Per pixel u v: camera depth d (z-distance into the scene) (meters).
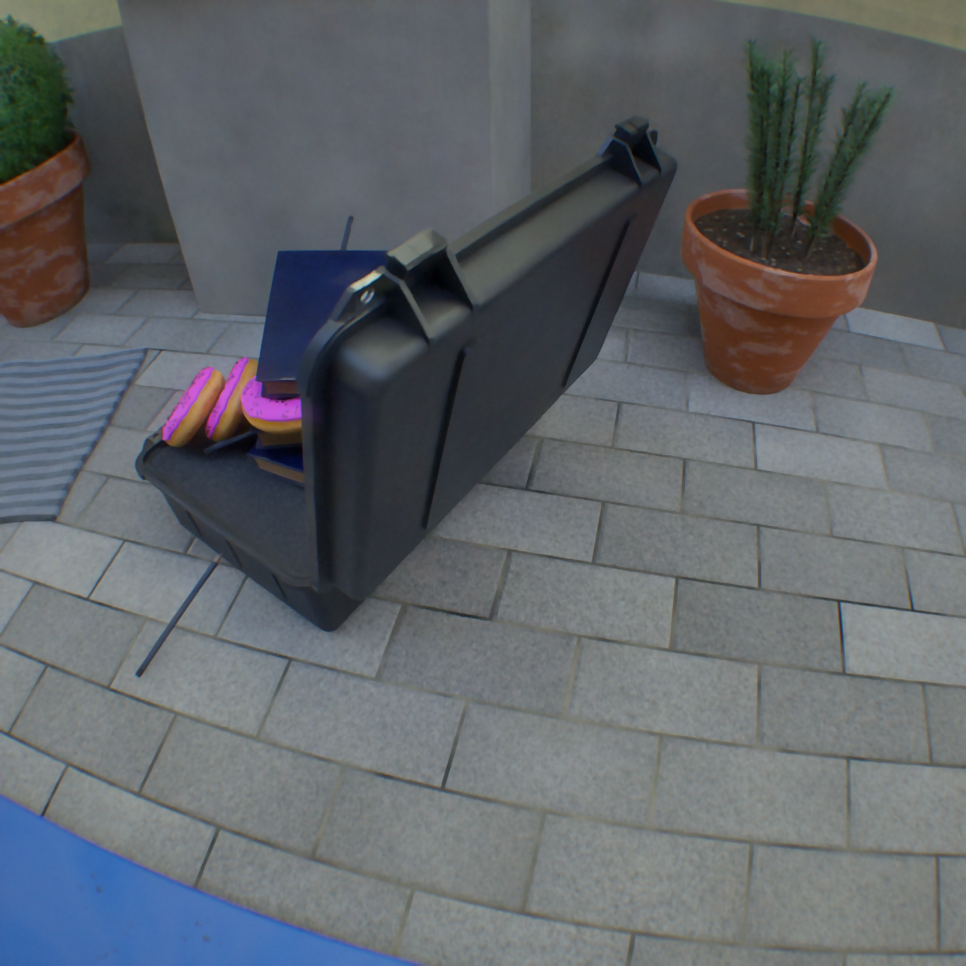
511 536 0.836
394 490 0.500
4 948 0.416
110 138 1.268
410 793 0.620
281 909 0.538
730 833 0.579
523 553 0.818
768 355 0.929
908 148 0.954
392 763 0.641
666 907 0.535
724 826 0.584
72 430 0.990
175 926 0.451
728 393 1.015
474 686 0.699
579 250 0.523
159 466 0.763
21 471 0.930
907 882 0.523
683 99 1.010
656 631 0.738
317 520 0.503
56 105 1.011
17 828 0.494
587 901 0.544
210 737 0.656
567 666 0.713
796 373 0.988
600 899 0.544
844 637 0.719
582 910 0.538
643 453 0.929
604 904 0.541
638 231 0.638
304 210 1.017
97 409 1.019
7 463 0.943
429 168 0.925
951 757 0.605
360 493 0.461
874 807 0.580
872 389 1.022
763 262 0.871
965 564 0.777
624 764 0.635
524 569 0.802
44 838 0.491
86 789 0.606
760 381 0.983
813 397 1.008
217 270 1.138
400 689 0.698
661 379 1.040
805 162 0.857
